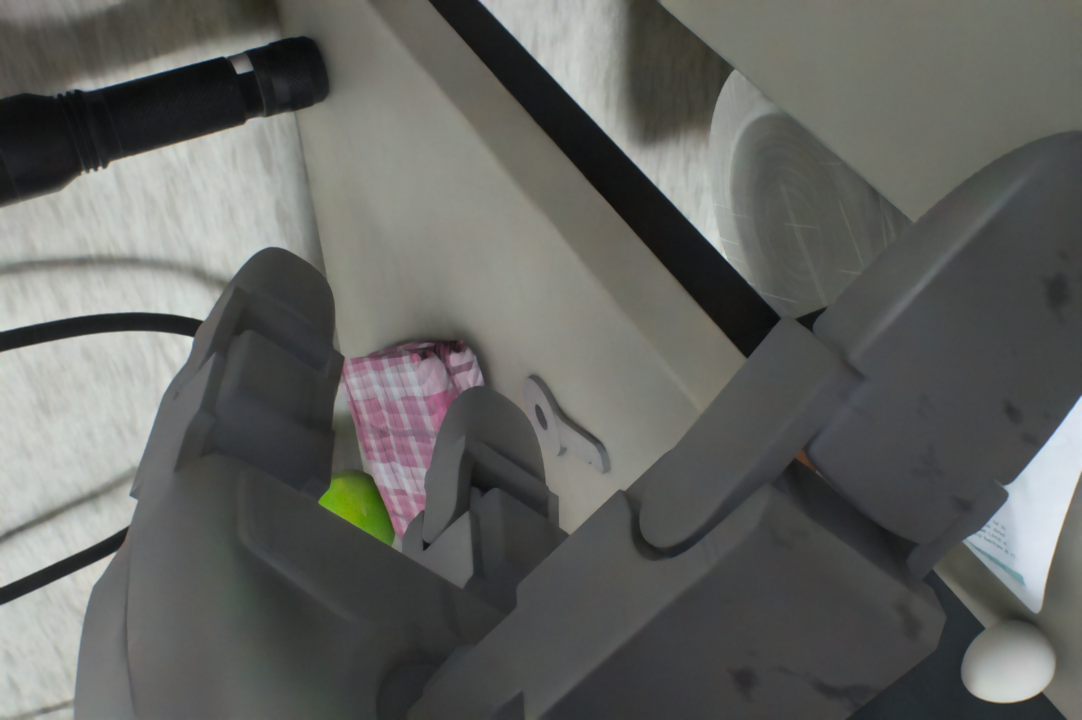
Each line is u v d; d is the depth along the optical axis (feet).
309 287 0.836
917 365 0.387
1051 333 0.395
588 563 0.441
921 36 0.516
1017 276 0.386
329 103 1.561
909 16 0.519
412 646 0.525
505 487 0.866
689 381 0.866
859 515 0.423
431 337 1.482
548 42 1.956
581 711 0.411
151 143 1.459
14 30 1.568
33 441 1.991
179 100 1.447
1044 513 2.092
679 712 0.414
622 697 0.409
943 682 2.861
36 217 1.744
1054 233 0.386
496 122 1.098
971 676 2.275
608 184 1.073
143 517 0.579
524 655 0.441
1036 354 0.395
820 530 0.386
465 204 1.178
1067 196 0.385
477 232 1.173
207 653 0.473
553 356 1.091
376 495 2.069
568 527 1.225
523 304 1.119
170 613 0.498
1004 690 2.254
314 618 0.507
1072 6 0.440
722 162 1.701
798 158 1.507
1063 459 2.006
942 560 2.568
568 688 0.407
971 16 0.486
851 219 1.449
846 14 0.556
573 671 0.410
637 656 0.400
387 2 1.254
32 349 1.880
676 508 0.414
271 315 0.791
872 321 0.388
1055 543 2.144
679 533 0.405
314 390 0.718
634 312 0.918
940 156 0.530
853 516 0.418
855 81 0.567
